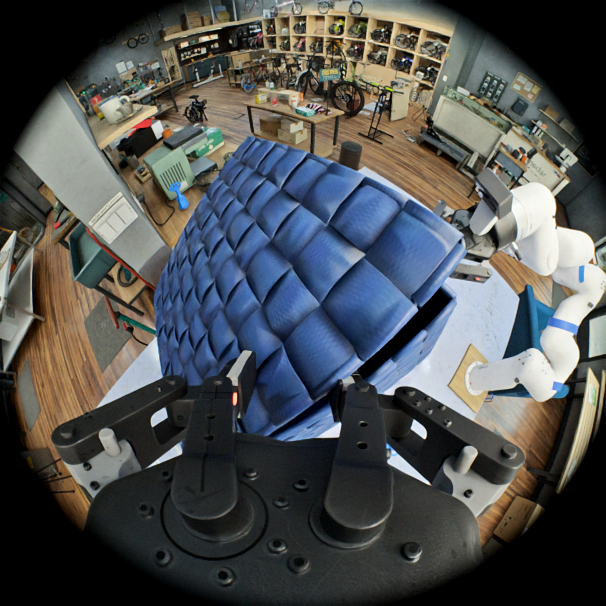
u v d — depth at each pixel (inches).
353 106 106.23
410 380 24.03
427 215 3.18
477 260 8.88
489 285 29.09
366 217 3.95
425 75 104.89
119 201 15.72
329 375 3.74
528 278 68.56
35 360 50.84
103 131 15.43
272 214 5.81
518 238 7.67
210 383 3.04
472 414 21.58
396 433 2.81
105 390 51.23
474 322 26.71
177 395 2.69
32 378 47.06
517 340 34.25
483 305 27.72
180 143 26.41
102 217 15.02
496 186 5.44
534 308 29.86
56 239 35.77
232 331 5.92
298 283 4.65
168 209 32.93
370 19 80.52
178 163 28.76
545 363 11.69
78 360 54.09
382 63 124.88
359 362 3.46
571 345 9.94
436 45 75.51
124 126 14.53
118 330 59.58
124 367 55.08
